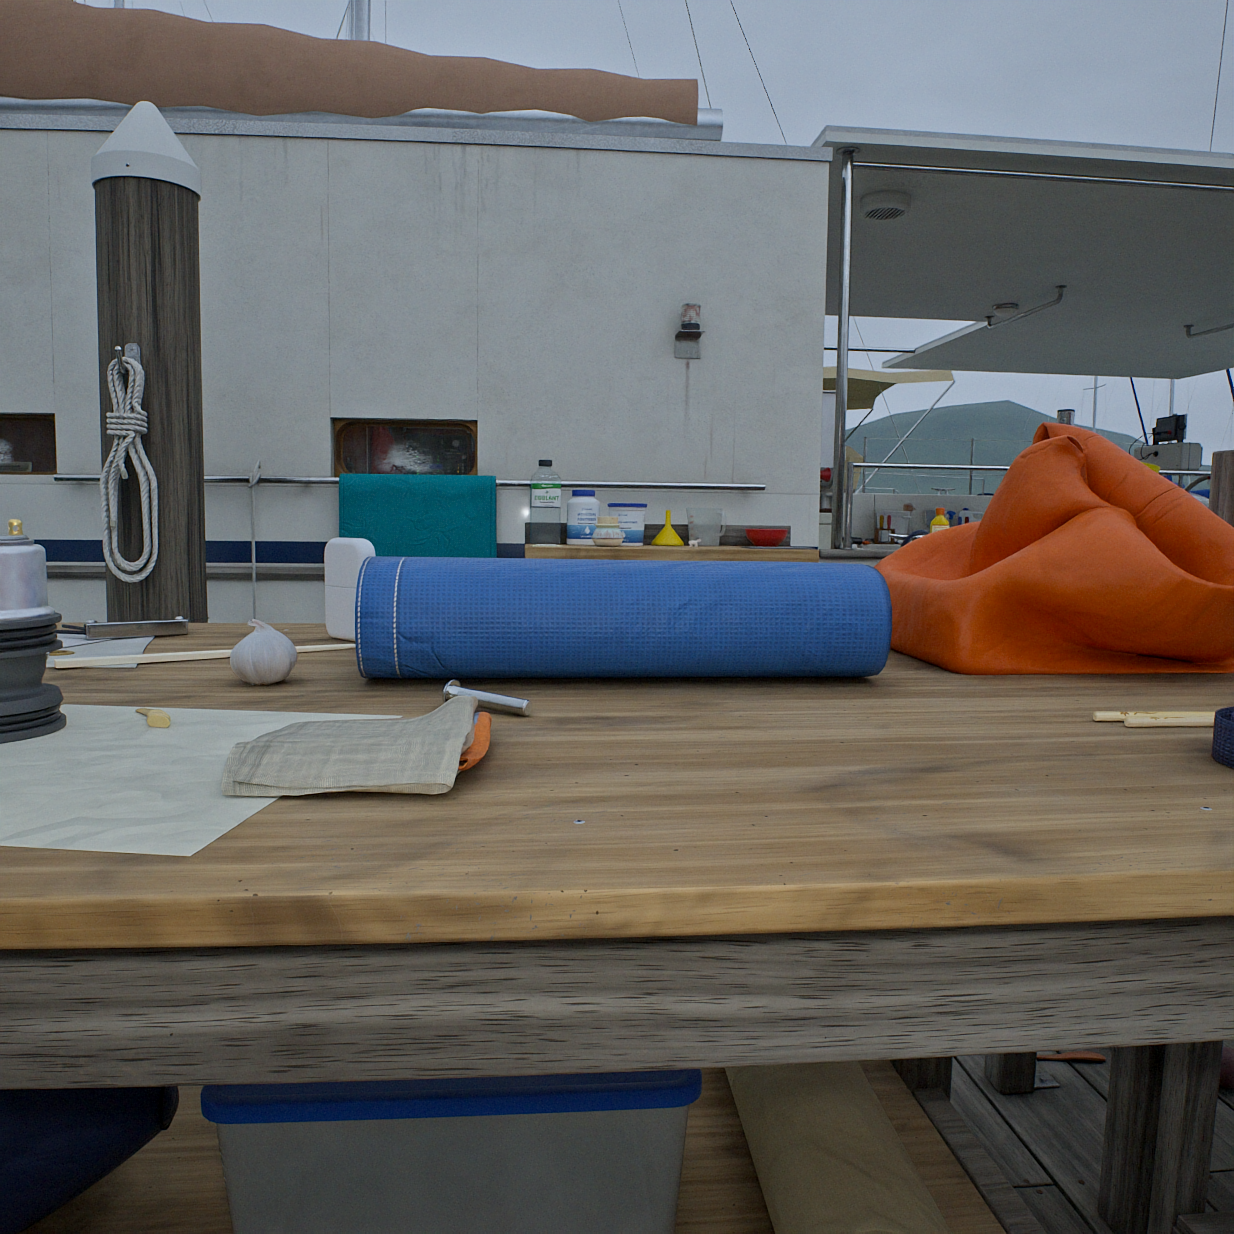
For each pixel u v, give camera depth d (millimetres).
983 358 7336
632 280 3120
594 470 3170
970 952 439
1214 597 793
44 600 594
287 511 3089
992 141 3221
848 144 3199
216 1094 788
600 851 397
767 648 782
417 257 3051
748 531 2716
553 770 523
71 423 3004
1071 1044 448
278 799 462
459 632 755
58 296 2962
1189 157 3289
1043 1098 1552
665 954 425
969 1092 1569
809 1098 949
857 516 7774
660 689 776
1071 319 5868
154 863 374
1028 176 3309
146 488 2386
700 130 5510
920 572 1074
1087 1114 1509
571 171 3068
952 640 873
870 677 849
